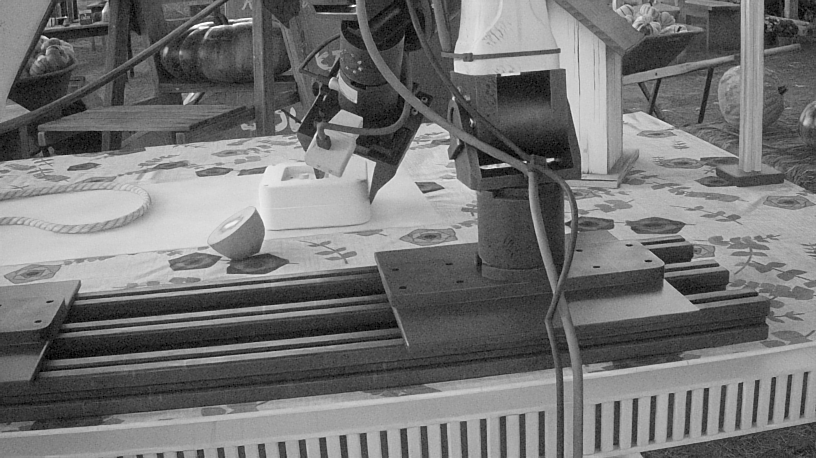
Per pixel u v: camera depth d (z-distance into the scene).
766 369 0.643
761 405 0.645
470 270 0.719
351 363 0.634
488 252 0.701
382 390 0.642
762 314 0.674
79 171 1.340
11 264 0.936
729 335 0.674
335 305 0.713
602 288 0.698
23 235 1.035
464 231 0.974
